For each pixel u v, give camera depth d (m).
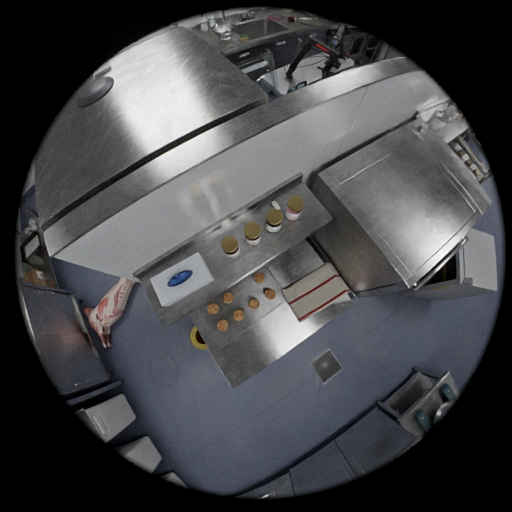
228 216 0.908
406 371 1.997
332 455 1.528
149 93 0.626
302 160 0.887
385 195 0.925
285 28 2.201
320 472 1.402
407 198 0.922
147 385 1.973
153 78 0.649
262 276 1.300
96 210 0.523
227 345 1.252
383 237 0.871
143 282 0.873
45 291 1.699
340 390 1.964
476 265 1.420
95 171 0.545
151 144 0.566
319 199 1.062
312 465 1.539
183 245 0.874
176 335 2.109
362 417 1.888
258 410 1.922
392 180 0.947
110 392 1.942
